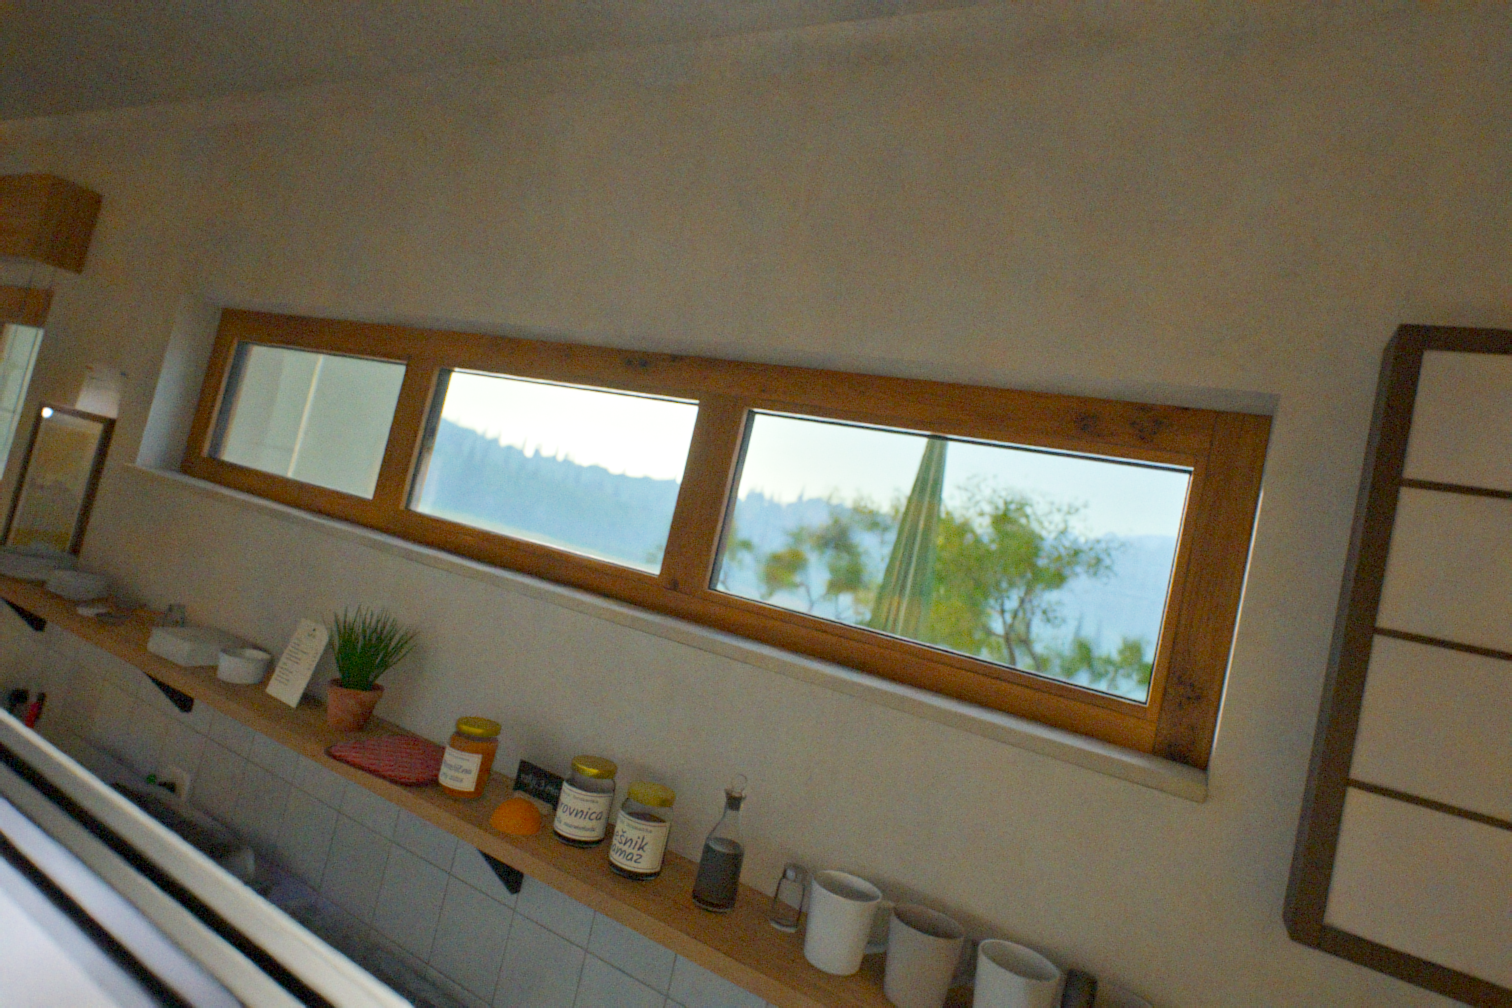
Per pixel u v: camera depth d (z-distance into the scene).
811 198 1.300
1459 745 0.782
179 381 2.151
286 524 1.775
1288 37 1.020
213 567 1.872
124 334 2.229
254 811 1.655
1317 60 1.001
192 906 0.382
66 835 0.409
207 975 0.331
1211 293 1.013
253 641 1.763
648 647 1.305
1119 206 1.081
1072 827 0.989
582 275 1.498
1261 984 0.882
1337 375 0.939
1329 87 0.990
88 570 2.118
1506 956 0.744
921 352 1.175
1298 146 0.995
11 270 2.625
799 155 1.324
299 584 1.723
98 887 0.377
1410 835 0.787
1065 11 1.120
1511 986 0.739
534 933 1.302
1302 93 1.003
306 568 1.721
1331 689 0.841
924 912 0.990
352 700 1.412
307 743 1.336
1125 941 0.945
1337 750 0.818
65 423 2.281
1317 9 0.995
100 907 0.374
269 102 2.022
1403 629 0.815
